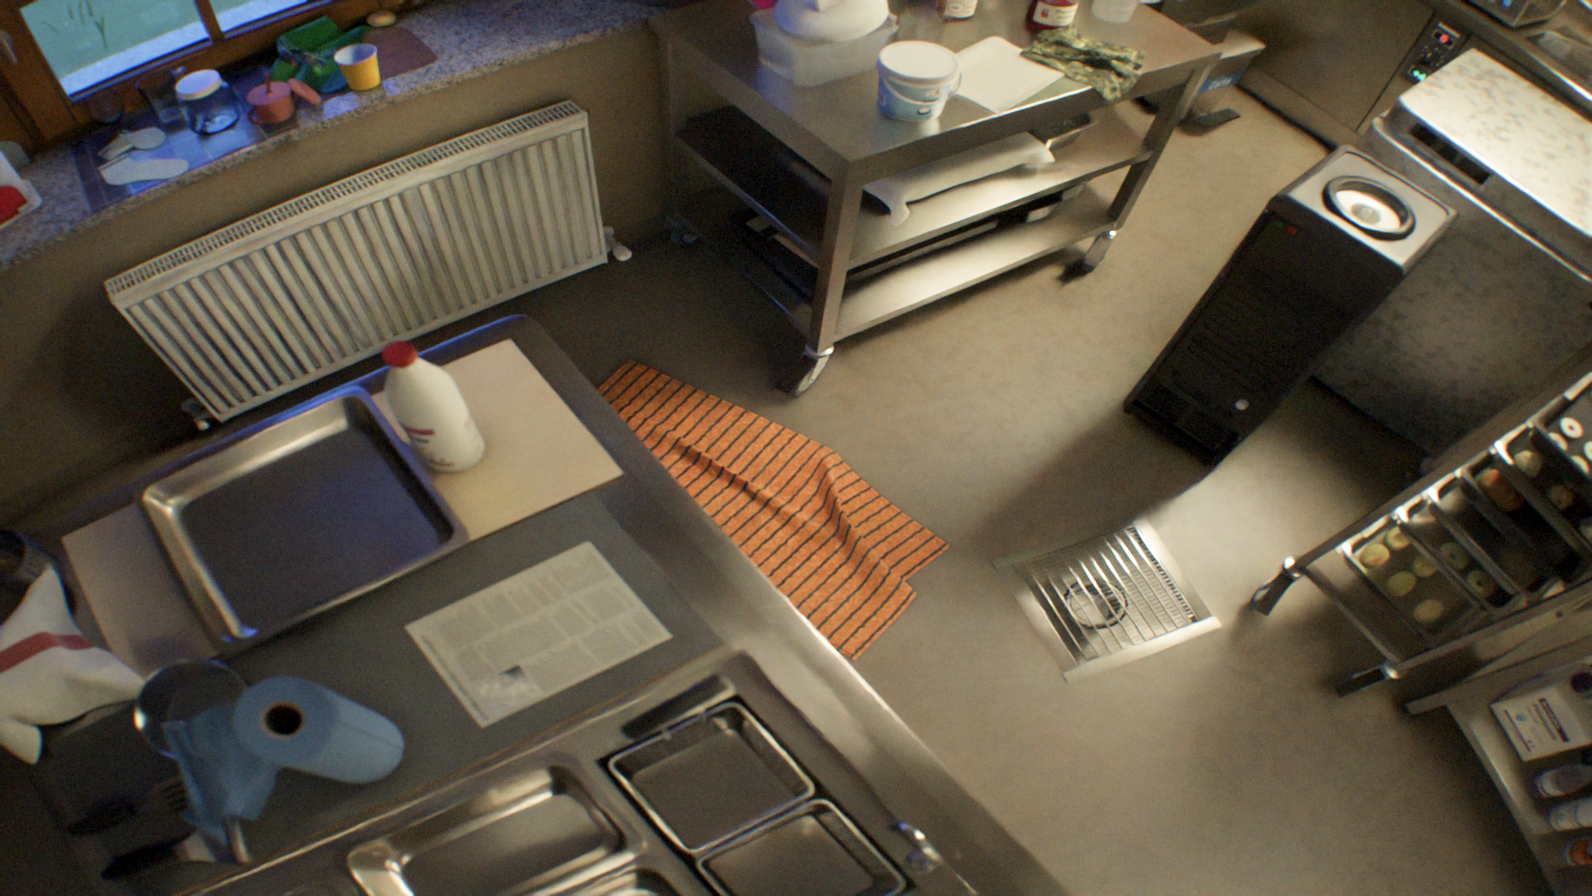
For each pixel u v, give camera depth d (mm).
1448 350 2159
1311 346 1925
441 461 1314
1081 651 2185
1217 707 2125
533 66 1949
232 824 1014
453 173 1992
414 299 2291
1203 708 2123
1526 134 1840
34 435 2032
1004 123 1837
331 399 1341
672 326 2588
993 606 2236
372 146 1915
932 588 2253
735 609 1285
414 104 1874
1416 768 2046
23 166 1689
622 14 1941
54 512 2227
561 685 1210
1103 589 2374
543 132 2022
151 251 1812
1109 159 2276
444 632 1236
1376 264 1625
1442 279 2029
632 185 2486
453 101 1923
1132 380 2569
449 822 1180
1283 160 3081
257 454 1333
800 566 2263
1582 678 1701
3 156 1524
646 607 1269
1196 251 2823
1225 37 2494
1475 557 1686
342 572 1266
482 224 2186
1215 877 1917
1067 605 2240
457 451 1299
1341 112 2930
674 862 1122
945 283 2440
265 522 1295
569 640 1241
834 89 1812
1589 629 2032
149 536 1276
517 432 1389
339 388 1427
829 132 1745
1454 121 1826
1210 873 1922
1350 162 1743
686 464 2381
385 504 1319
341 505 1315
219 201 1809
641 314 2604
